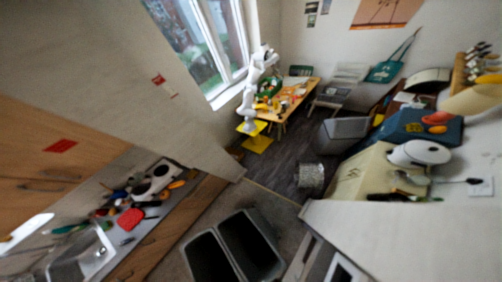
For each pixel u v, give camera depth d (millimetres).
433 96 1377
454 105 794
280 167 1986
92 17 642
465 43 1208
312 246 1287
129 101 467
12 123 472
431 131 907
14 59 279
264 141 2309
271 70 2154
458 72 1076
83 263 1050
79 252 1073
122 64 406
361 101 2162
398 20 1261
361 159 1246
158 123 589
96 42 347
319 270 700
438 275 259
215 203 1840
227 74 1681
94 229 1074
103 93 407
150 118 551
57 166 618
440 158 796
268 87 2004
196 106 1385
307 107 2633
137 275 1236
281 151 2145
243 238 1121
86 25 323
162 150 678
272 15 1542
